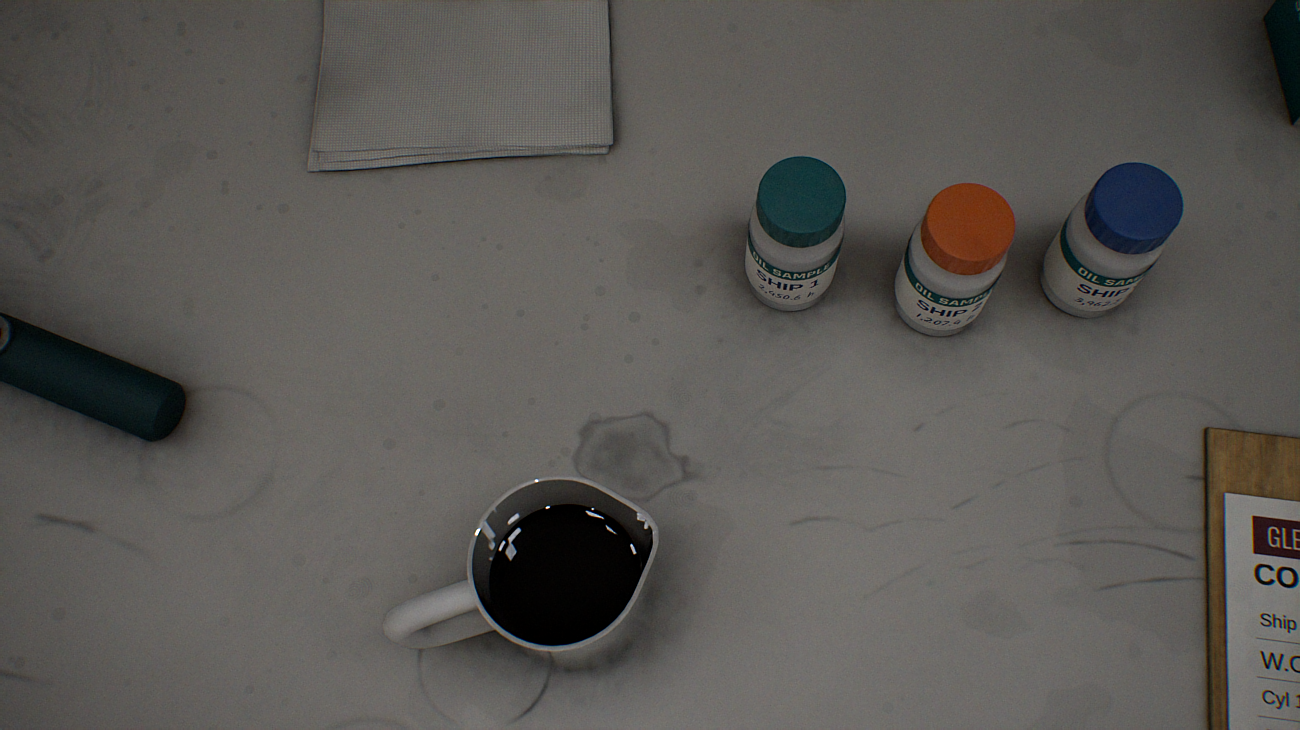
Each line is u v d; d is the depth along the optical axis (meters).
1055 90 0.693
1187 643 0.586
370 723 0.579
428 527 0.611
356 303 0.654
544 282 0.657
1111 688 0.579
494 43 0.703
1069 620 0.591
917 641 0.588
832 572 0.600
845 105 0.691
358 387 0.638
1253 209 0.665
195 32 0.715
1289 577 0.591
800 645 0.588
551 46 0.701
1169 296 0.648
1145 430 0.623
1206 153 0.677
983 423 0.625
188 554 0.609
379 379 0.639
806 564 0.602
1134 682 0.580
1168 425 0.624
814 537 0.607
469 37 0.704
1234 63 0.697
